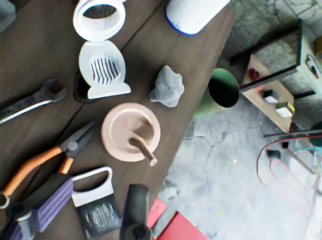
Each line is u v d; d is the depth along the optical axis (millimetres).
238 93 1178
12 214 65
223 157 1483
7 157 238
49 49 288
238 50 1560
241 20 1297
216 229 1342
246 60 1613
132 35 360
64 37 302
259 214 1562
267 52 1431
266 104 1443
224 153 1494
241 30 1373
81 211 266
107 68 326
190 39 423
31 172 249
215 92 1381
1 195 225
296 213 1822
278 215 1678
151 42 376
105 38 322
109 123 226
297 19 1074
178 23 409
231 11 517
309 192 1998
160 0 407
